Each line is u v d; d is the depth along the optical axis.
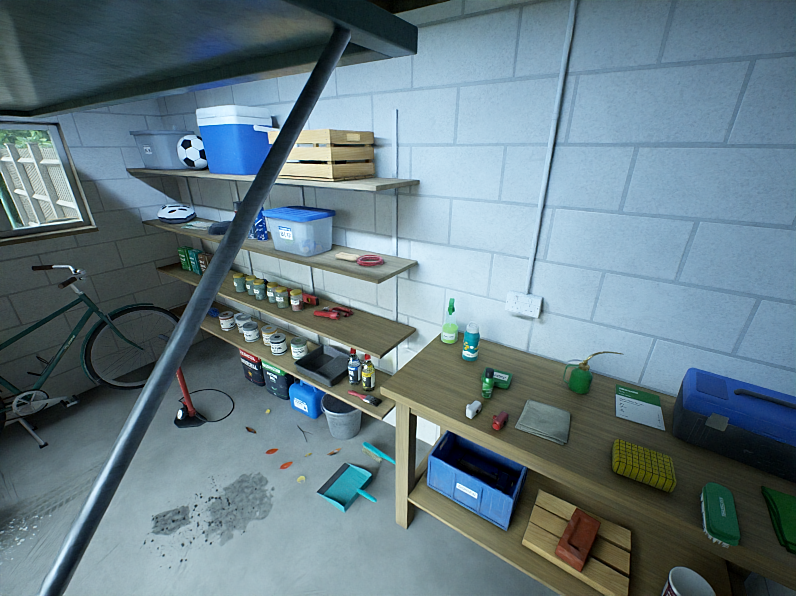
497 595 1.475
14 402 2.095
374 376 2.012
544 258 1.430
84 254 2.512
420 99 1.493
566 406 1.273
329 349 2.371
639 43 1.048
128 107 2.526
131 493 1.908
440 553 1.631
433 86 1.444
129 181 2.637
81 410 2.512
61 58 0.703
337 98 1.730
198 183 2.731
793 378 1.112
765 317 1.100
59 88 1.051
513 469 1.705
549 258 1.418
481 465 1.777
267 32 0.555
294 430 2.346
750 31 0.916
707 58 0.979
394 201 1.727
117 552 1.625
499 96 1.316
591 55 1.122
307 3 0.393
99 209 2.524
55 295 2.429
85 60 0.721
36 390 2.167
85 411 2.503
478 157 1.440
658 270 1.220
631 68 1.079
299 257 1.816
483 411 1.249
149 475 2.015
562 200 1.317
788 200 0.985
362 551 1.639
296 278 2.430
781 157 0.964
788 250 1.019
